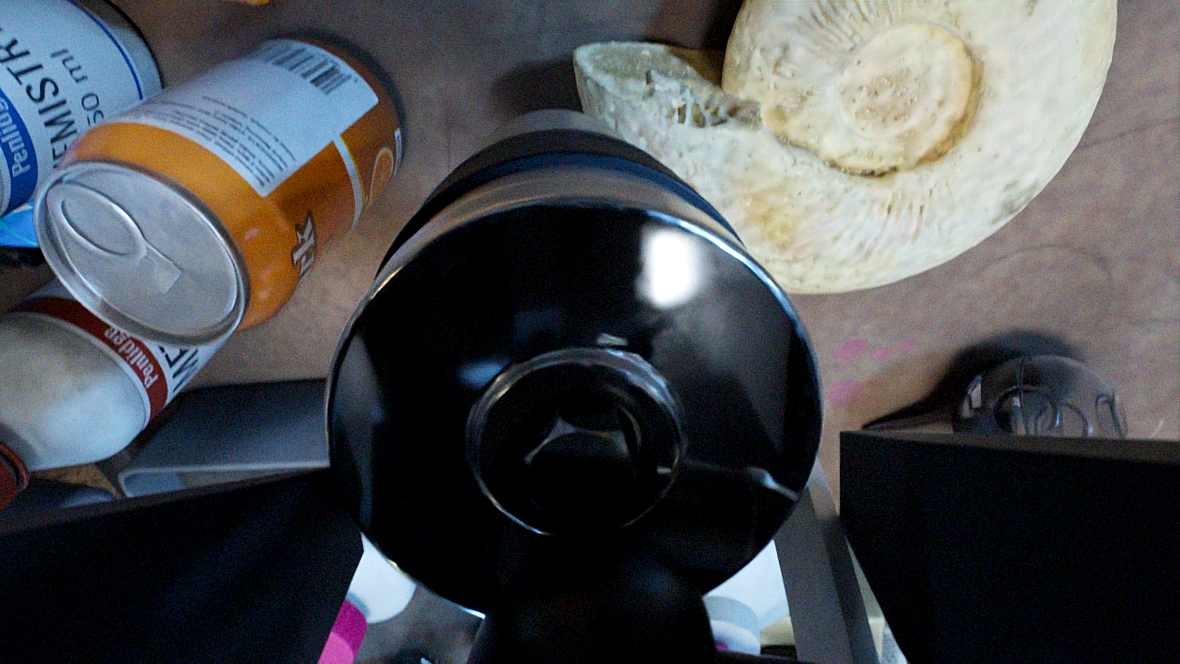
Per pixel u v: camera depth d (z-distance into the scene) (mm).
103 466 432
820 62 197
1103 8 190
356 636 308
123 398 253
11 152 211
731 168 205
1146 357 279
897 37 195
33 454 238
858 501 63
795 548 72
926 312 282
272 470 347
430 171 279
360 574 315
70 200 175
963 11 185
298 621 58
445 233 57
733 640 241
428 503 67
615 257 58
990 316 279
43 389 236
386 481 66
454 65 252
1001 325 280
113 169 164
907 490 52
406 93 261
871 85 203
